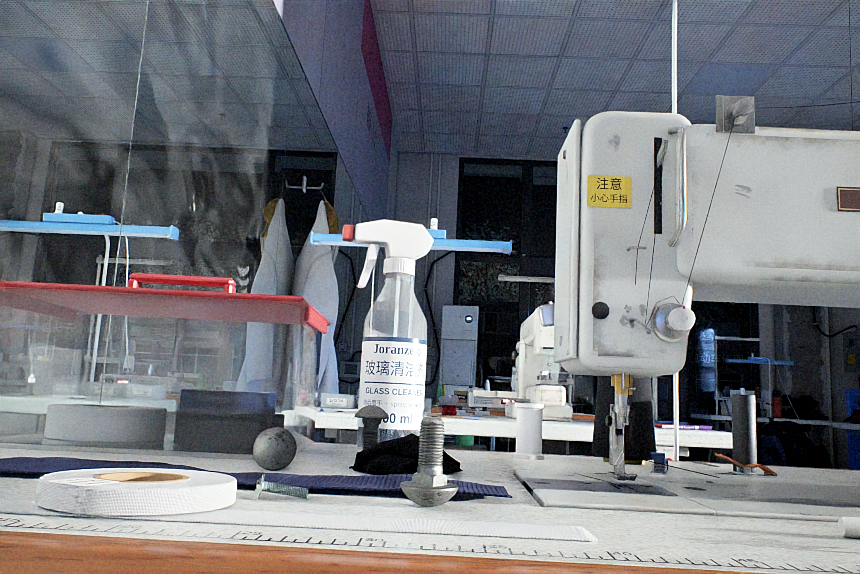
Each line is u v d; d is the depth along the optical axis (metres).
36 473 0.404
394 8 5.149
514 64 5.920
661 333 0.454
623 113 0.487
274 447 0.501
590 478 0.533
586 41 5.484
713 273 0.464
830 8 4.876
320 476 0.450
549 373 1.995
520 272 7.959
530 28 5.333
